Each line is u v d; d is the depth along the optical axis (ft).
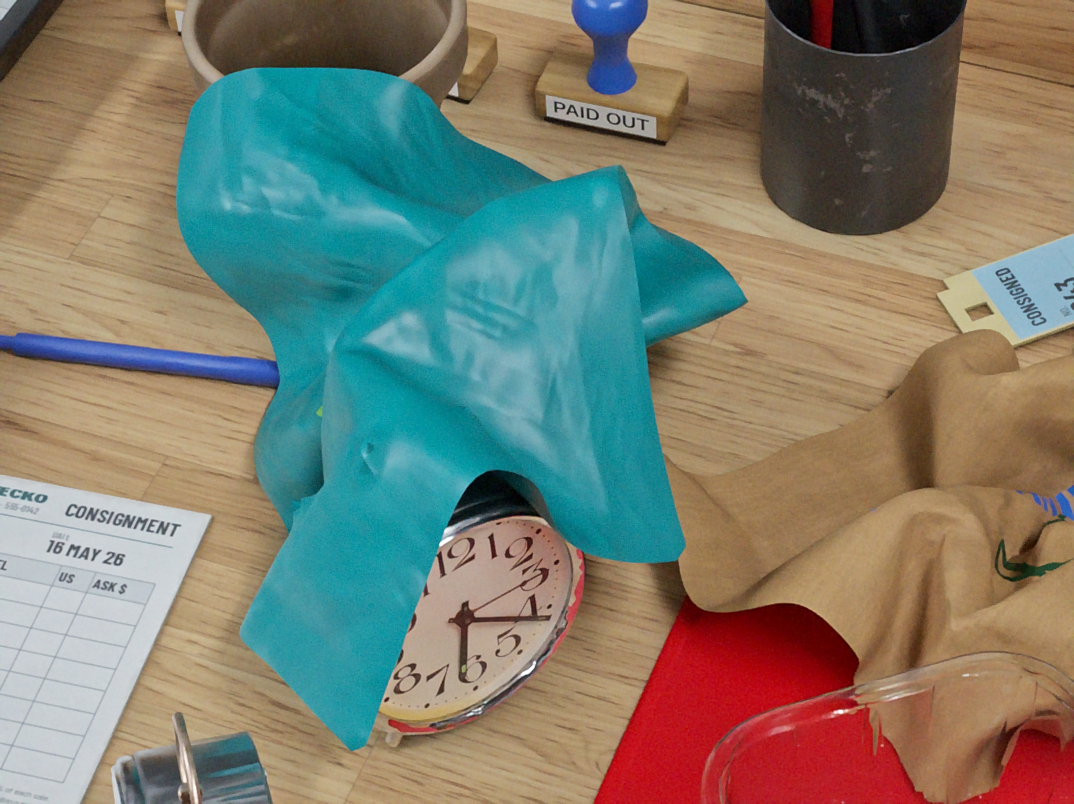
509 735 3.105
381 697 2.829
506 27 3.953
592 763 3.074
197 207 3.346
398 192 3.311
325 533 2.884
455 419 2.848
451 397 2.986
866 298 3.550
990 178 3.693
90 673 3.184
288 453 3.222
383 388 2.891
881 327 3.514
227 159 3.340
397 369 2.984
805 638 3.170
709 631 3.183
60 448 3.434
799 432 3.398
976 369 3.231
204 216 3.338
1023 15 3.749
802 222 3.651
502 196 3.405
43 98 3.891
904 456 3.343
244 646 3.208
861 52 3.715
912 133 3.503
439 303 3.006
